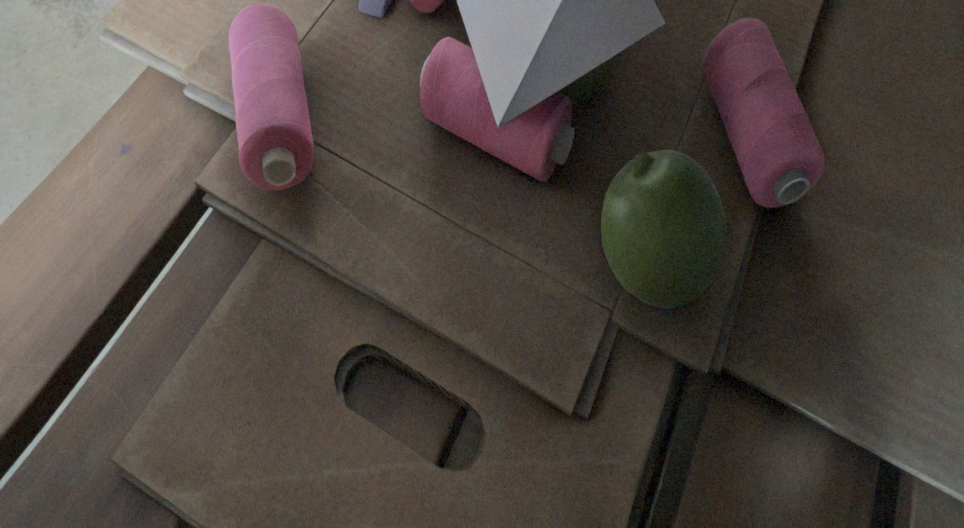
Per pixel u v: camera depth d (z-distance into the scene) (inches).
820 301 16.07
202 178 17.03
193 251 16.84
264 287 16.04
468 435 20.31
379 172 17.21
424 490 13.95
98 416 14.93
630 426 14.63
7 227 17.07
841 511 14.23
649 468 14.39
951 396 15.07
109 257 16.73
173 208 17.41
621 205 14.08
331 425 14.54
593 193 17.00
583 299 15.64
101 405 15.04
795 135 15.65
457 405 15.12
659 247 13.75
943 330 15.78
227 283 16.45
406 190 16.97
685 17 19.88
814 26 19.75
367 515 13.71
